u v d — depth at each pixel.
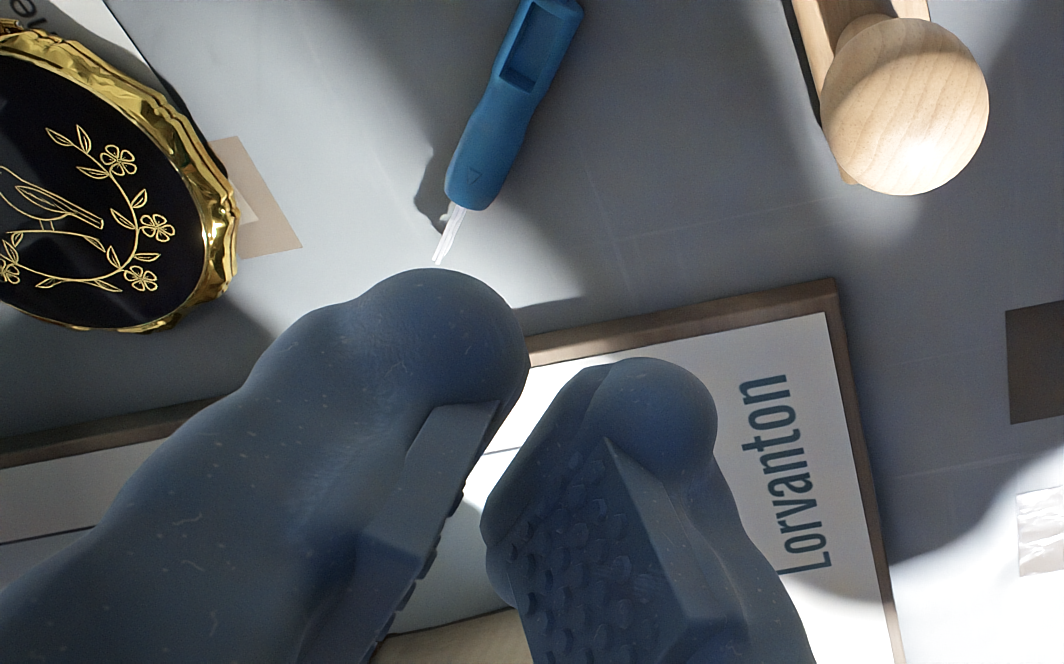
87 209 0.200
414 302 0.082
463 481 0.076
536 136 0.213
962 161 0.150
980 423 0.278
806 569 0.295
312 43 0.196
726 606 0.085
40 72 0.183
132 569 0.053
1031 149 0.224
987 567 0.320
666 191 0.224
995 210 0.234
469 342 0.083
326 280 0.231
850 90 0.142
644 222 0.228
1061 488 0.298
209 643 0.052
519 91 0.192
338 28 0.195
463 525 0.272
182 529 0.057
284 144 0.209
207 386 0.248
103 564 0.052
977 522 0.305
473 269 0.233
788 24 0.202
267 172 0.213
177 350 0.241
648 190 0.223
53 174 0.194
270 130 0.207
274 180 0.214
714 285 0.241
